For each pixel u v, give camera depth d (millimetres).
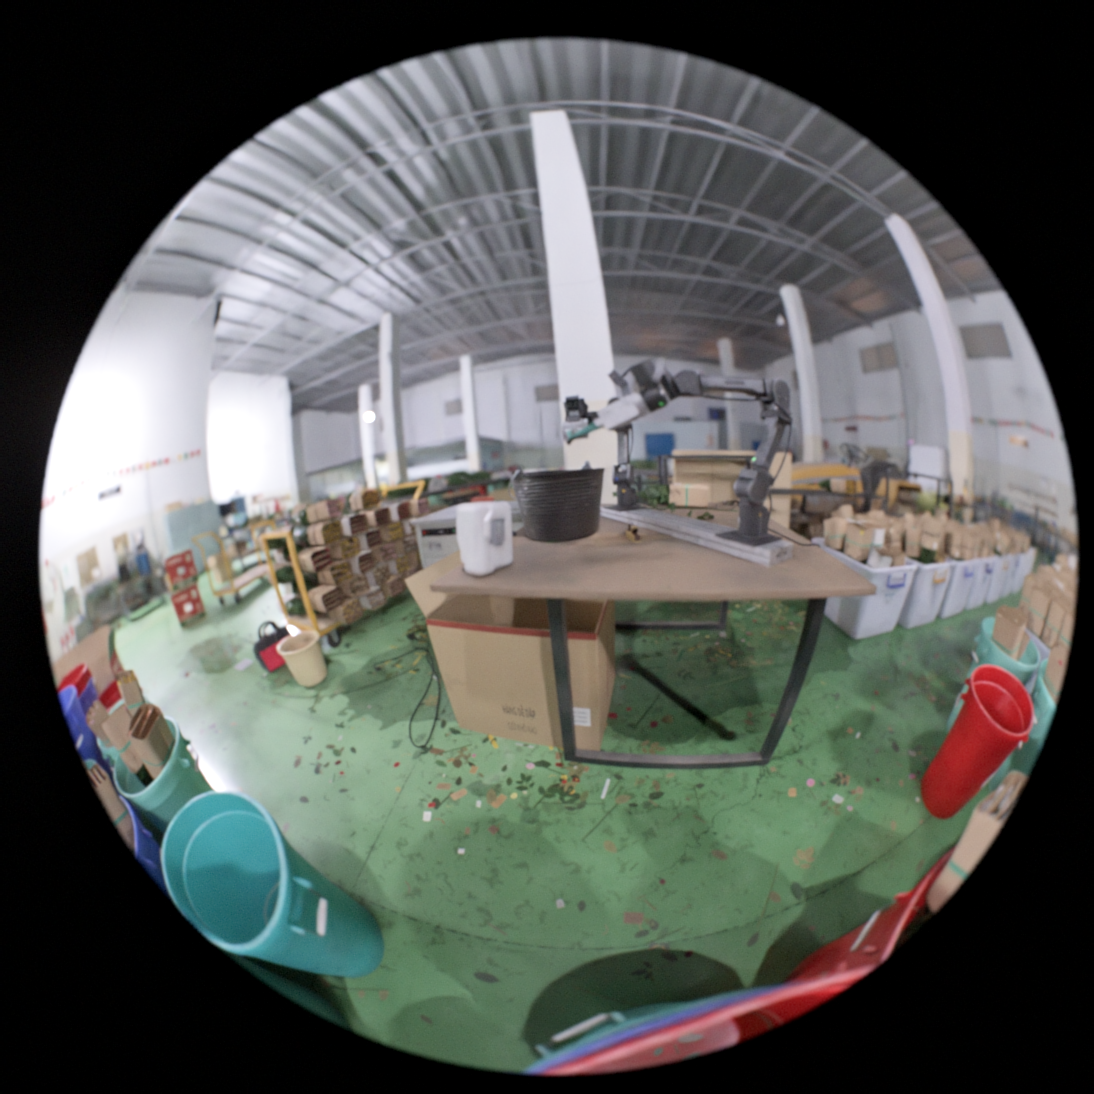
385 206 3675
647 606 2198
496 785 926
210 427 6695
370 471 16099
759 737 960
